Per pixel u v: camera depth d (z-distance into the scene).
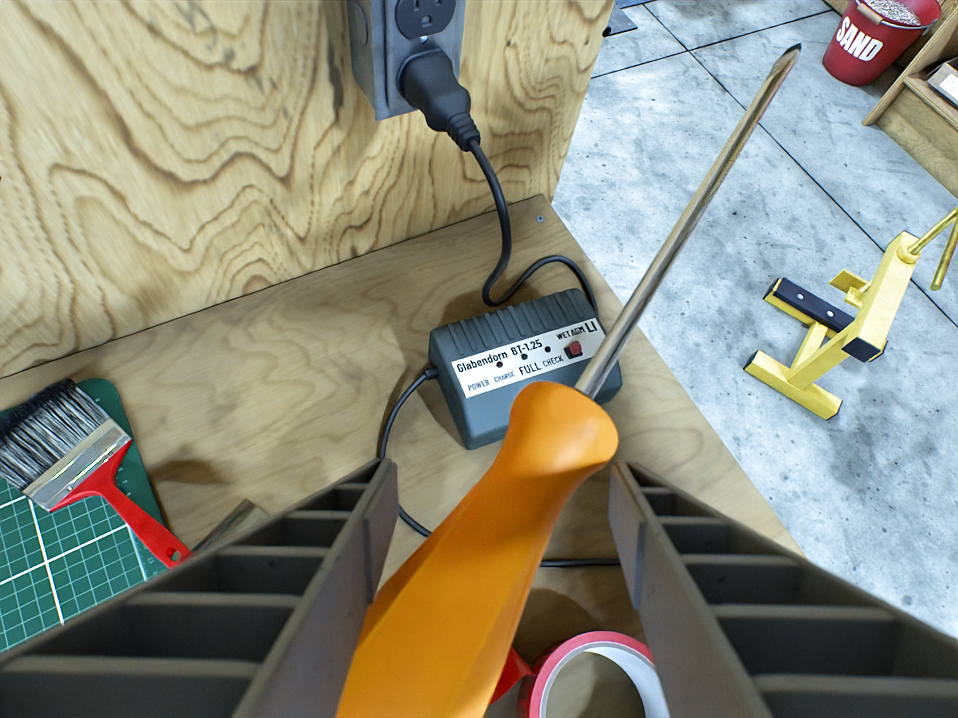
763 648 0.075
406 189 0.505
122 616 0.077
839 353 1.389
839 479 1.486
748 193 1.919
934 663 0.070
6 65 0.293
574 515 0.454
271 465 0.447
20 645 0.068
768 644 0.075
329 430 0.464
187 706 0.065
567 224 1.776
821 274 1.793
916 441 1.560
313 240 0.501
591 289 0.548
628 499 0.110
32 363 0.462
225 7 0.319
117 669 0.065
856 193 1.973
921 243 1.326
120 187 0.376
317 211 0.476
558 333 0.466
